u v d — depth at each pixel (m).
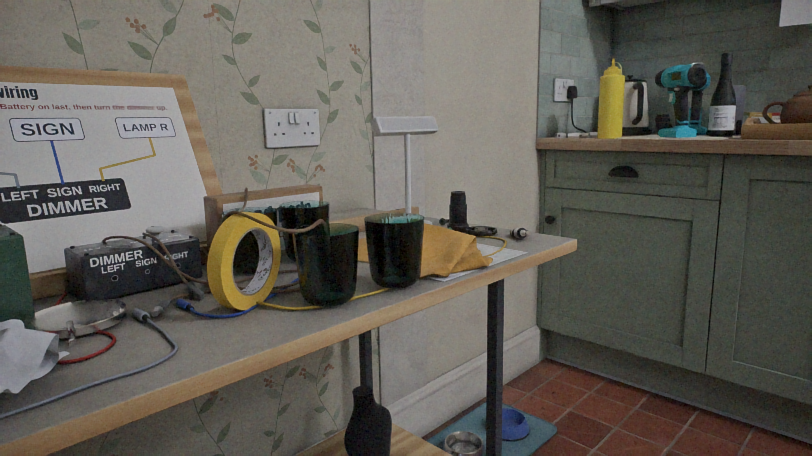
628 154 1.796
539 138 1.978
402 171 1.489
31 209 0.749
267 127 1.166
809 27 1.863
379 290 0.688
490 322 1.066
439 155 1.605
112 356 0.512
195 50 1.043
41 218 0.752
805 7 1.670
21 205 0.743
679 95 1.694
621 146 1.769
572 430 1.690
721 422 1.719
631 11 2.270
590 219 1.932
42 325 0.559
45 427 0.392
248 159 1.151
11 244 0.580
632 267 1.848
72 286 0.691
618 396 1.892
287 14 1.180
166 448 1.092
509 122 1.853
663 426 1.704
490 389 1.090
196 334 0.562
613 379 2.015
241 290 0.643
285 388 1.290
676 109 1.708
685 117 1.687
